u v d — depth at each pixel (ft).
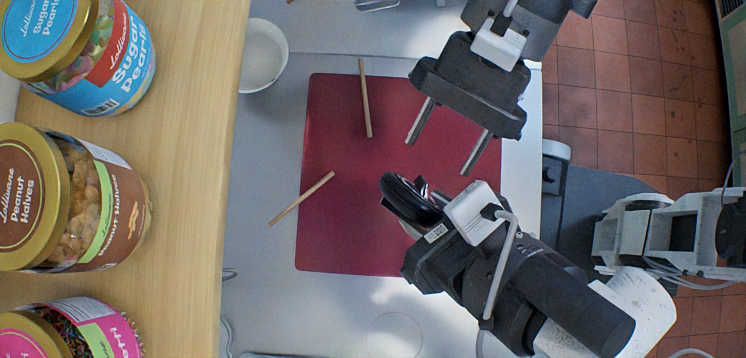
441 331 2.911
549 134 6.031
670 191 5.921
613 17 6.213
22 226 0.875
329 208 2.996
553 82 6.110
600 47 6.161
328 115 3.063
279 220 3.002
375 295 2.942
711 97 6.065
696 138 5.999
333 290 2.949
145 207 1.271
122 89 1.258
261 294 2.951
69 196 0.918
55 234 0.887
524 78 1.570
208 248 1.356
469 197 1.301
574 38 6.179
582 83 6.105
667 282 5.240
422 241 1.665
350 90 3.079
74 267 1.040
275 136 3.063
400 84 3.079
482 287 1.398
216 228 1.364
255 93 3.097
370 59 3.112
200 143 1.391
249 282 2.961
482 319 1.332
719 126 6.014
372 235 2.974
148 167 1.385
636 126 6.029
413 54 3.113
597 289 1.222
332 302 2.941
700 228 2.983
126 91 1.280
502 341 1.361
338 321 2.927
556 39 6.179
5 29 0.999
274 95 3.094
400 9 3.150
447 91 1.654
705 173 5.940
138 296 1.341
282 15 3.158
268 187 3.027
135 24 1.240
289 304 2.942
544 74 6.123
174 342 1.325
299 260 2.962
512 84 1.589
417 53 3.113
